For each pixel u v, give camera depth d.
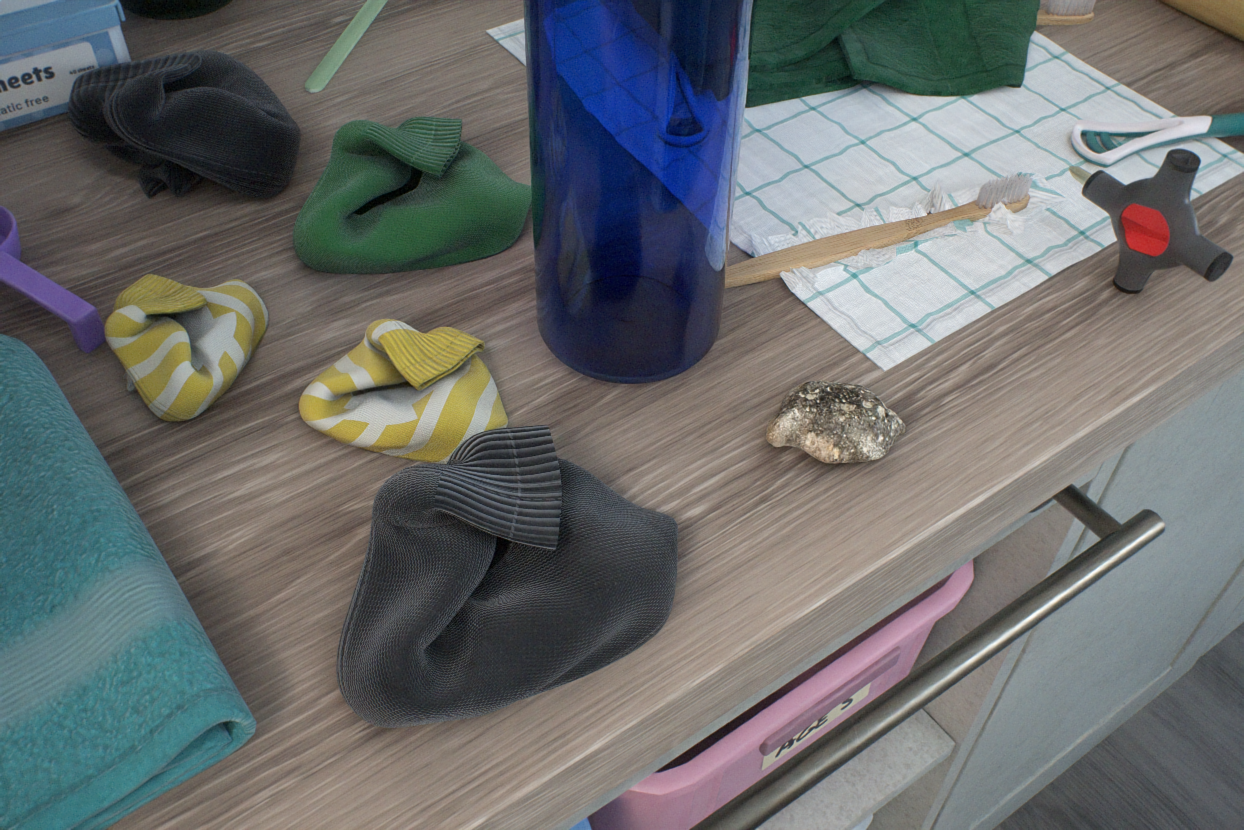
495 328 0.516
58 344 0.503
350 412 0.460
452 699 0.368
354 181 0.528
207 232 0.555
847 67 0.641
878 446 0.456
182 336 0.472
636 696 0.397
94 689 0.373
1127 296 0.540
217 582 0.424
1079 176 0.540
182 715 0.359
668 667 0.405
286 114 0.590
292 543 0.436
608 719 0.391
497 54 0.665
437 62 0.658
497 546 0.430
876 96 0.642
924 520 0.450
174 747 0.355
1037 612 0.507
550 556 0.402
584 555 0.398
